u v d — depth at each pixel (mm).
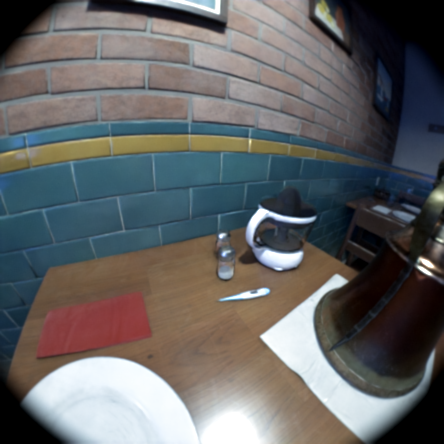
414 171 1300
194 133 430
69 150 303
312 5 368
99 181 363
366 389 140
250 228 374
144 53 291
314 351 221
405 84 1099
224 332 264
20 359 144
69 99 261
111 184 381
